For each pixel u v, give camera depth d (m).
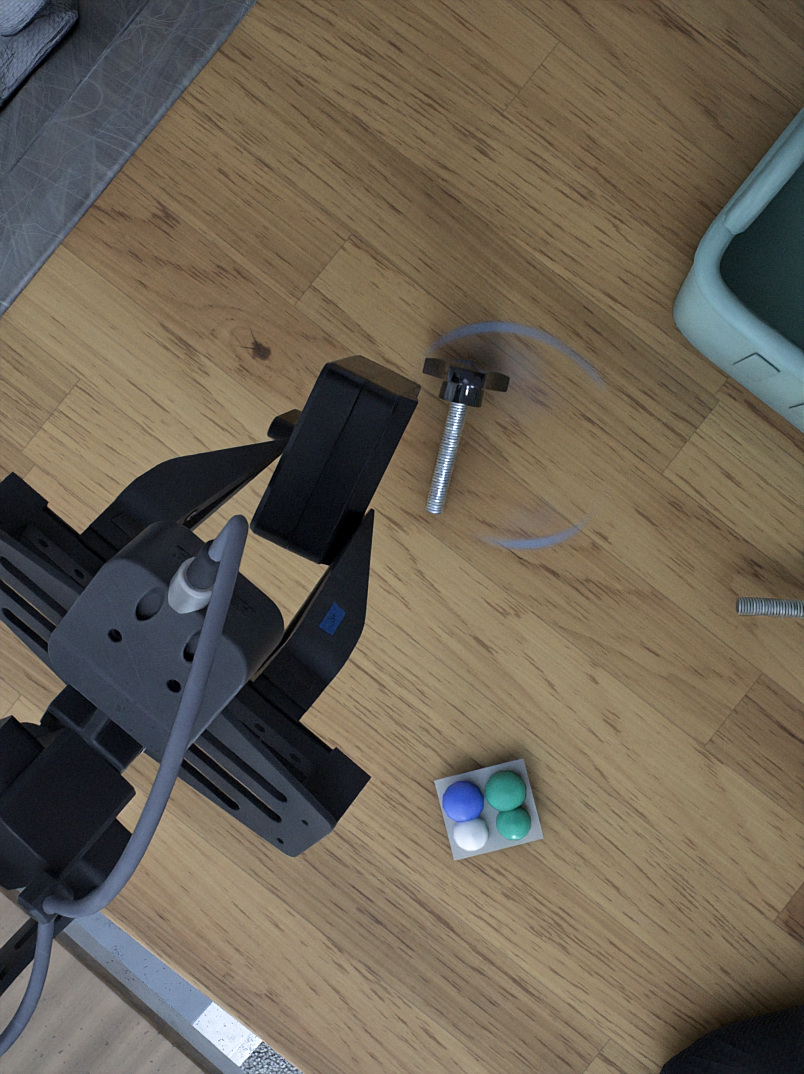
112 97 0.686
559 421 0.684
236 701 0.486
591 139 0.688
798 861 0.677
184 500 0.500
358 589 0.520
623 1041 0.674
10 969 0.435
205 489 0.509
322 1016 0.674
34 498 0.487
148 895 0.676
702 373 0.684
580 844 0.677
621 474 0.683
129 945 1.319
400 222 0.687
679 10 0.690
